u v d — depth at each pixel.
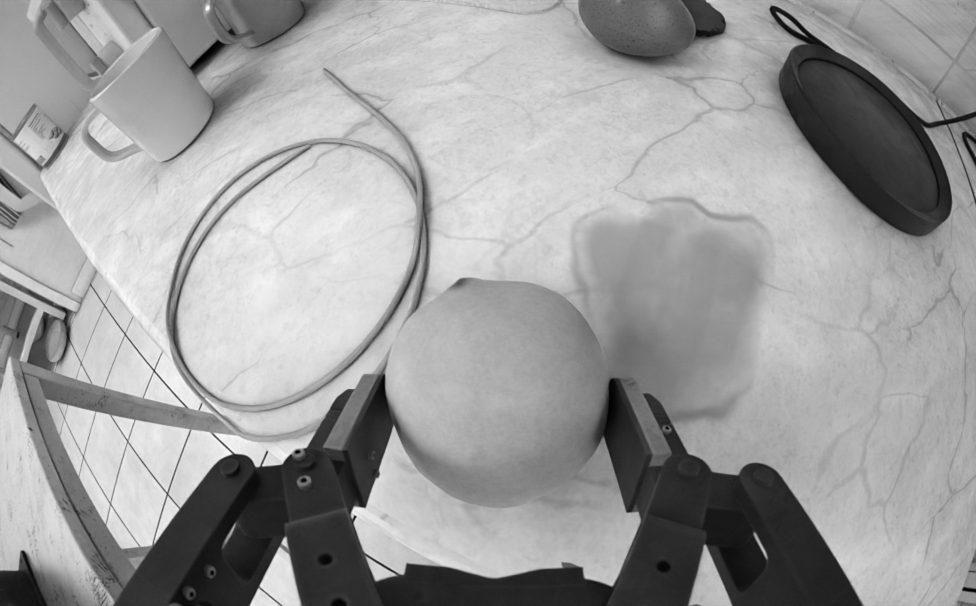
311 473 0.075
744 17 0.234
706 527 0.071
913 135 0.160
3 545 0.120
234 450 1.014
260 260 0.190
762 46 0.218
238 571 0.065
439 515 0.140
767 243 0.162
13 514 0.133
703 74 0.206
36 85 0.276
